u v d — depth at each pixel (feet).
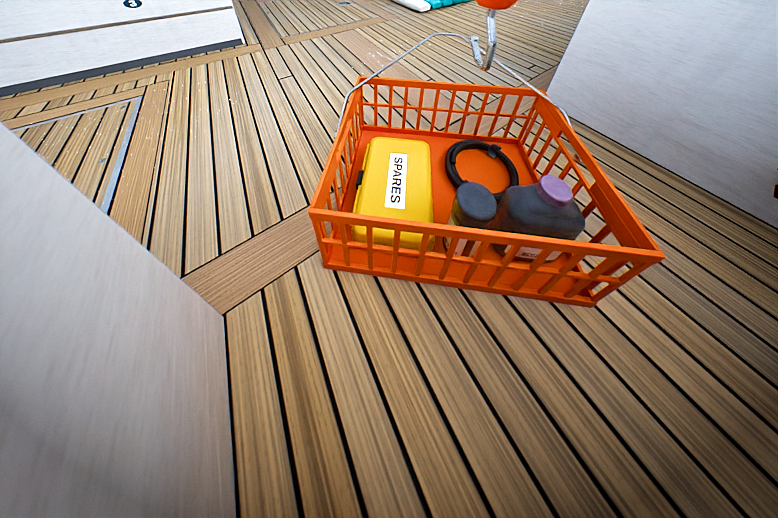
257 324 1.177
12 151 0.490
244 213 1.616
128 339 0.612
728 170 1.664
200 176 1.842
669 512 0.812
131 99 2.602
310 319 1.193
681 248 1.466
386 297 1.265
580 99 2.307
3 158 0.469
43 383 0.416
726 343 1.138
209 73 3.045
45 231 0.501
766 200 1.566
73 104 2.526
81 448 0.439
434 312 1.218
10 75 2.590
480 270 1.356
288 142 2.126
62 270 0.509
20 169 0.493
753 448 0.912
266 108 2.500
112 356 0.555
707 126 1.687
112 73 3.026
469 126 2.309
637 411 0.978
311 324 1.179
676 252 1.448
